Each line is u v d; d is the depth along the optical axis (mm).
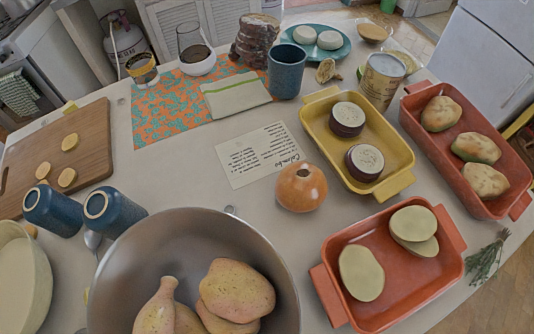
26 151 458
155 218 302
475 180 375
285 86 480
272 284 303
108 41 1325
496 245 344
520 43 900
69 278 338
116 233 319
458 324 893
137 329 221
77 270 346
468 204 378
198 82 560
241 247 329
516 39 912
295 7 2301
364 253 340
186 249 345
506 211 333
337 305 292
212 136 484
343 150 455
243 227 301
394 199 411
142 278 316
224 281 279
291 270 357
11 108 1036
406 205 369
